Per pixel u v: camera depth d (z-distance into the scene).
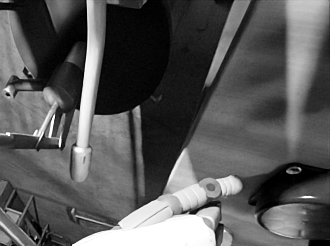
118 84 0.532
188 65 1.097
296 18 0.150
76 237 4.380
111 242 0.168
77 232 4.079
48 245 4.639
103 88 0.555
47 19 0.466
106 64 0.499
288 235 0.289
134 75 0.501
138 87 0.523
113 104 0.588
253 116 0.214
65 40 0.487
